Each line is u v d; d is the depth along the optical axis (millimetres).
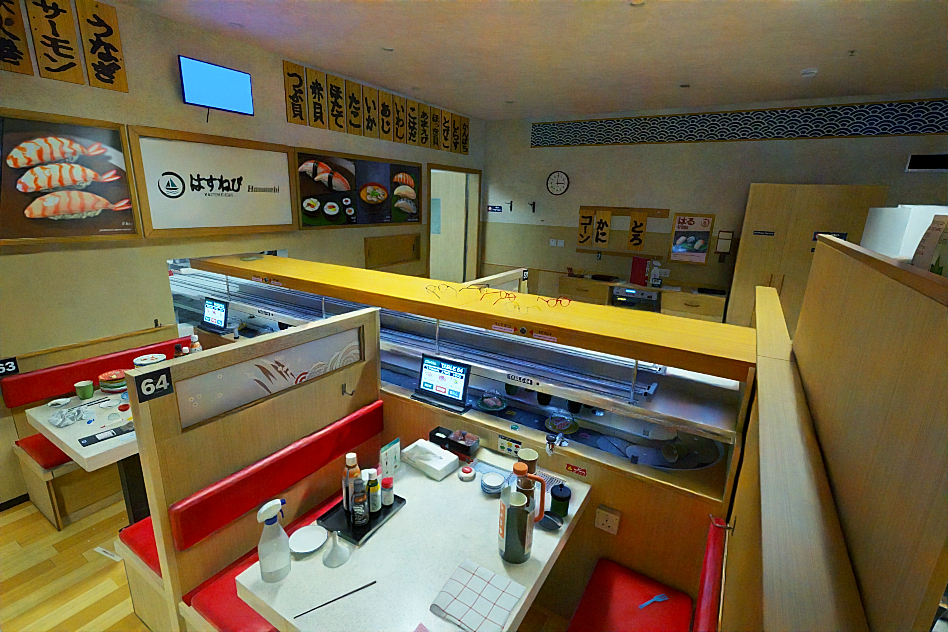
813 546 648
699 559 1571
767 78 3602
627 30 2701
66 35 2361
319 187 3889
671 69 3450
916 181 3947
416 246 5222
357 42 3078
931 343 519
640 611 1519
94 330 2692
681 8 2374
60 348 2550
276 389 1778
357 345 2126
